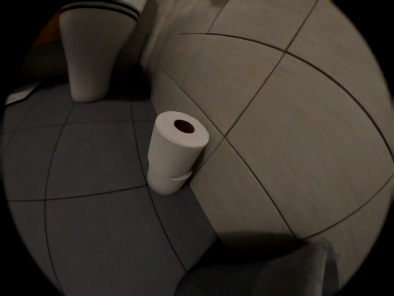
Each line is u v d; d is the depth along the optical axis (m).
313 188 0.107
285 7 0.064
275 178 0.155
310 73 0.091
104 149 0.286
